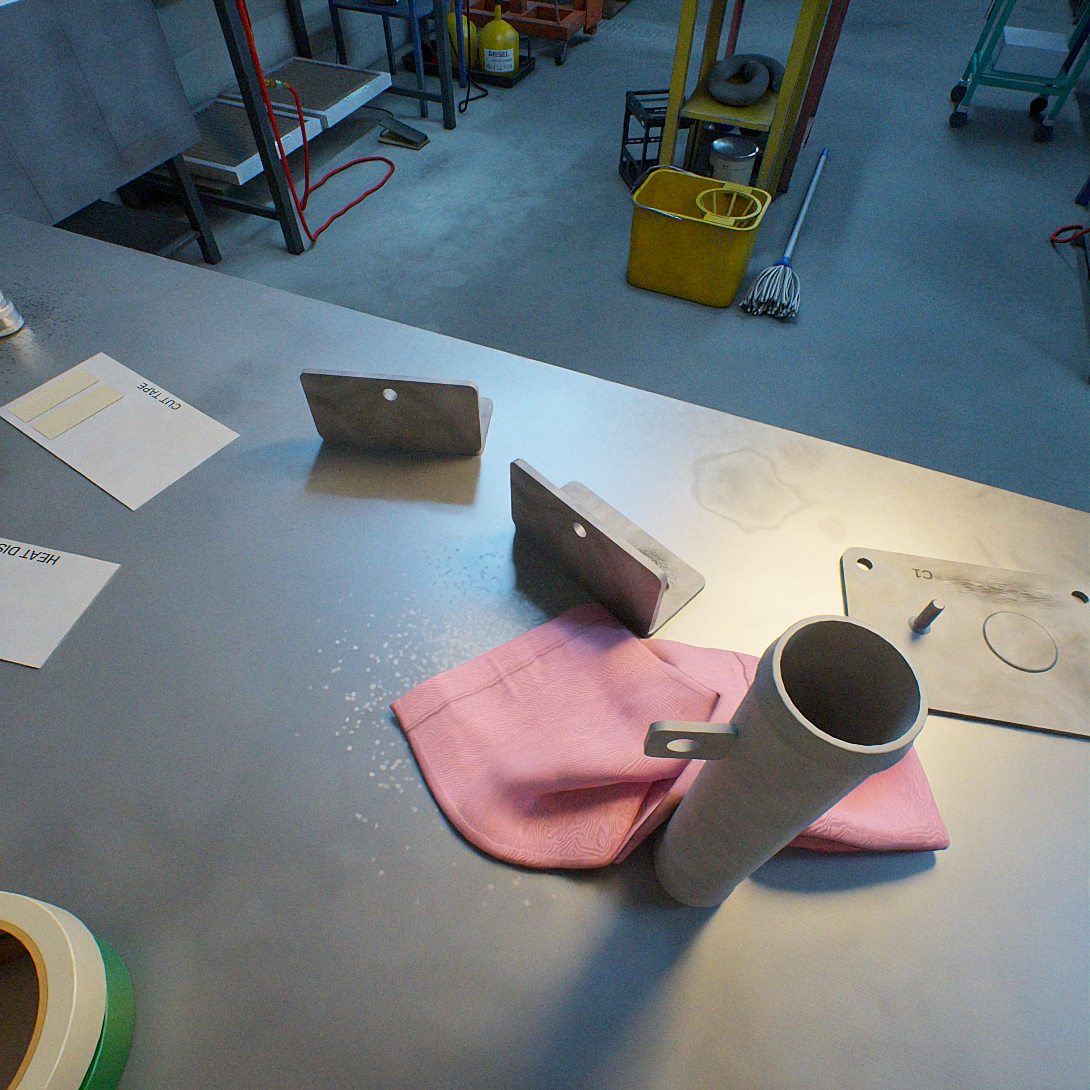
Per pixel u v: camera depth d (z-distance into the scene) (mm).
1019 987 296
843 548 445
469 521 452
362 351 561
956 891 319
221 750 353
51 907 271
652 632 397
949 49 3795
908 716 167
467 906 311
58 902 308
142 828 329
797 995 293
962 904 316
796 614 412
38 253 642
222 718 364
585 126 3037
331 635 396
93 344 559
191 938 301
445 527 448
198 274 626
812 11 1814
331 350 561
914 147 2978
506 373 548
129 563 425
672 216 2004
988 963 302
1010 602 417
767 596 420
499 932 305
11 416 502
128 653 386
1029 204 2672
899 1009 290
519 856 320
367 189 2625
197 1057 275
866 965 300
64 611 401
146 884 314
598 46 3695
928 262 2385
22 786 339
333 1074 273
